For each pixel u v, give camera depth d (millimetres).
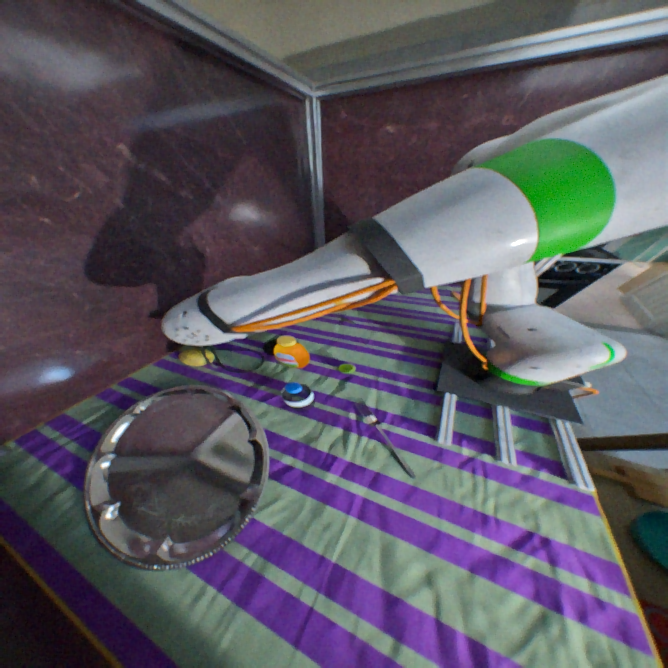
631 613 243
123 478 374
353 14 906
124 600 261
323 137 740
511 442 393
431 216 144
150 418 473
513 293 410
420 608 250
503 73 520
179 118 433
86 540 307
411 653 226
